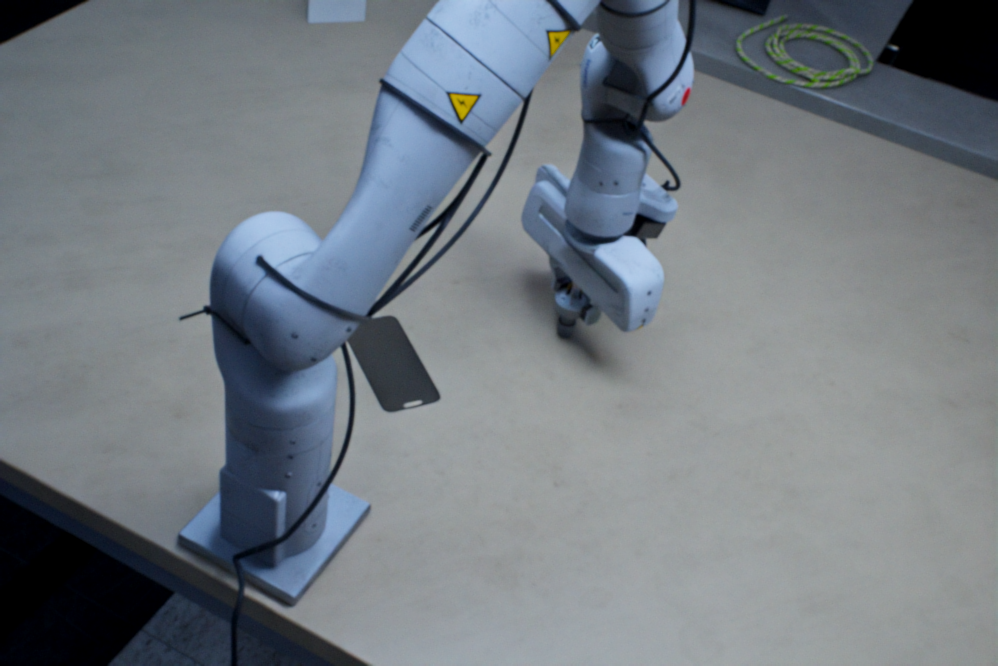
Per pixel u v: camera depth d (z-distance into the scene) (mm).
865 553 1183
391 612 1057
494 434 1233
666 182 1266
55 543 2139
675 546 1156
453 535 1129
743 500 1213
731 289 1468
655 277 1217
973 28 3710
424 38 831
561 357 1334
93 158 1487
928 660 1099
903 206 1656
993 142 1826
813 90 1874
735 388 1335
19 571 2087
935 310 1491
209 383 1232
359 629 1040
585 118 1142
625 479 1212
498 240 1477
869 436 1307
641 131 1134
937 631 1125
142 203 1435
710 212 1584
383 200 840
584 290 1280
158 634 2032
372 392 1254
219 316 912
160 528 1090
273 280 853
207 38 1736
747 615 1108
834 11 2092
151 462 1145
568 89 1771
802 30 2004
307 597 1057
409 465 1186
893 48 2222
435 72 821
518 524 1150
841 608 1129
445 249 986
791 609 1120
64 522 1159
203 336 1282
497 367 1308
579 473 1209
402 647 1032
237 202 1462
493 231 1490
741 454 1260
